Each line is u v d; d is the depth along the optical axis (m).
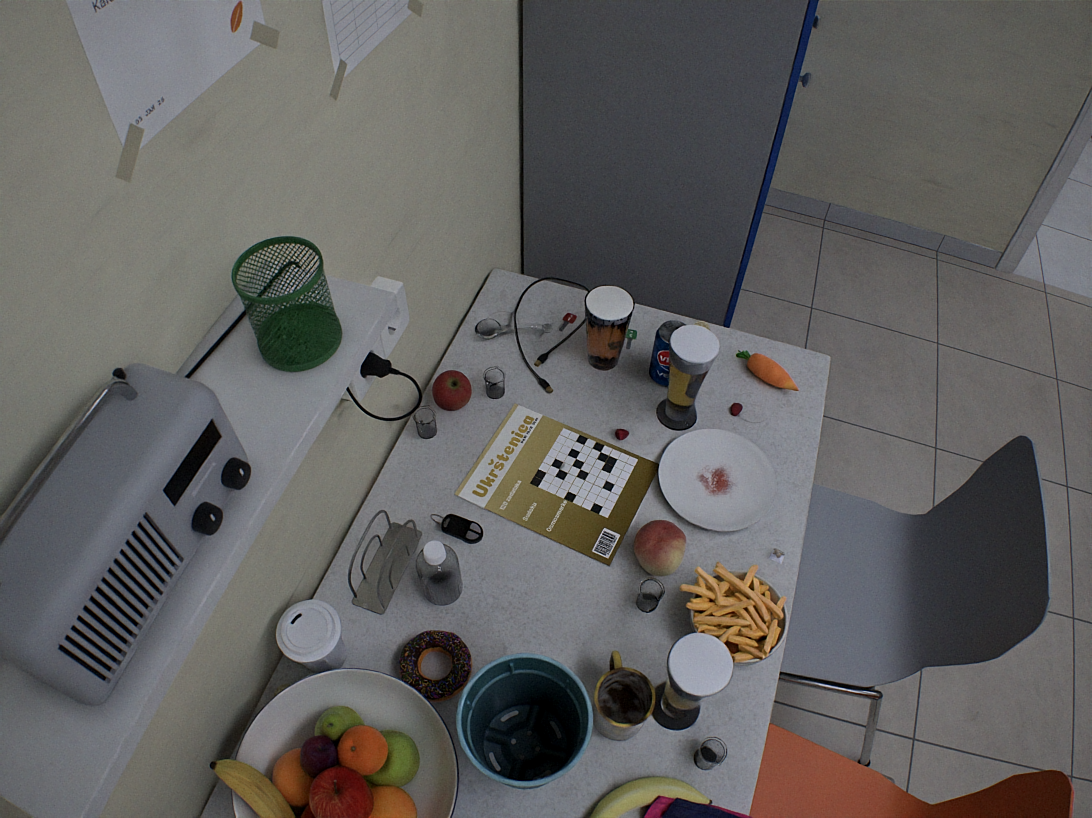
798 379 1.413
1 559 0.457
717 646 0.909
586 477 1.273
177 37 0.576
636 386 1.396
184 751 0.888
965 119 2.326
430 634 1.077
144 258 0.624
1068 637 1.833
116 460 0.507
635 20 1.252
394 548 1.188
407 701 0.985
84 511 0.482
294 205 0.830
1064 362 2.429
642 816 0.959
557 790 0.979
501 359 1.428
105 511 0.483
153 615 0.542
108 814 0.748
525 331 1.471
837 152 2.602
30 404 0.540
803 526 1.227
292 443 0.663
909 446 2.208
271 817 0.864
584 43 1.317
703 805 0.939
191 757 0.909
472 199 1.377
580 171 1.542
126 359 0.637
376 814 0.868
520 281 1.553
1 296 0.487
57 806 0.469
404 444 1.311
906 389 2.340
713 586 1.076
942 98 2.304
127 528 0.491
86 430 0.522
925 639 1.334
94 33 0.493
